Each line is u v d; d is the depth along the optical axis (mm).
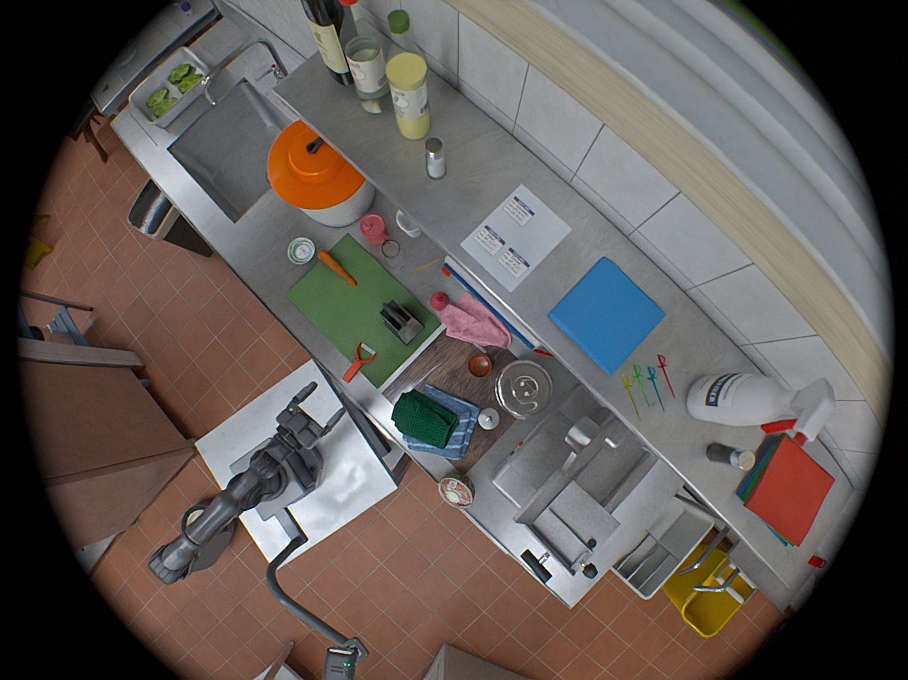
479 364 1236
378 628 1978
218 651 1947
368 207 1276
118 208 2251
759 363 669
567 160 668
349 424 1327
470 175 719
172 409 2109
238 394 2121
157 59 1395
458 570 2017
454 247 703
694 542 1778
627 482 1129
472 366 1233
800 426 412
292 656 1953
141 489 1710
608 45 426
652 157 516
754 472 653
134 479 1576
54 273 2204
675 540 1898
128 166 2285
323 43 632
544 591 2003
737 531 646
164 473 1811
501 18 510
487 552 2028
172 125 1345
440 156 648
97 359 1794
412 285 1272
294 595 1996
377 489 1303
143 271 2202
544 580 901
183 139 1362
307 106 737
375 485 1305
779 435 665
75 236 2232
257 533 1283
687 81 421
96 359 1787
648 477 1203
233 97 1399
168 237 1816
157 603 1974
